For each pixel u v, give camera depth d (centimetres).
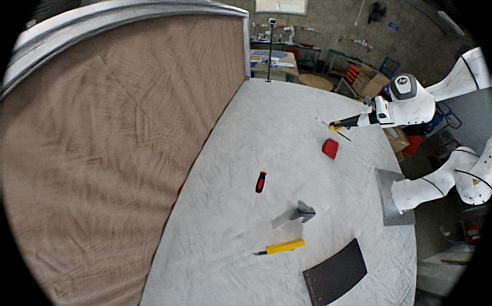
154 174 28.5
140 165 23.3
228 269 24.7
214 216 35.5
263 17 251.3
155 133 26.9
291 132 55.9
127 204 18.8
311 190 38.7
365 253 20.3
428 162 90.0
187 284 20.4
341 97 76.7
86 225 8.1
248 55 75.9
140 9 8.5
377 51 186.9
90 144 10.8
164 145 31.1
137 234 20.5
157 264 23.1
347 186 37.2
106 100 12.3
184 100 35.4
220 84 57.4
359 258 19.4
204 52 36.1
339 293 13.7
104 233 11.4
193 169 46.7
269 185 41.4
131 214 19.7
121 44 10.9
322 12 182.8
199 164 48.0
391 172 34.8
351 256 20.5
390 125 20.6
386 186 31.7
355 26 169.8
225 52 51.1
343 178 39.5
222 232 32.2
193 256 26.8
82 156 9.2
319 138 52.8
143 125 22.5
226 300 17.9
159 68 21.8
